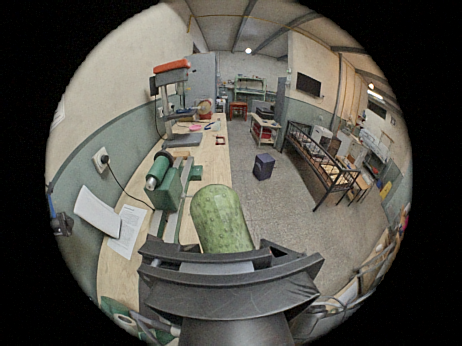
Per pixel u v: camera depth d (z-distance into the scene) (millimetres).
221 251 90
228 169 645
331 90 1439
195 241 359
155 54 482
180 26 511
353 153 1891
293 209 1433
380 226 757
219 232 96
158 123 904
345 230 1051
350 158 1589
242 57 3198
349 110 1624
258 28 1080
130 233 332
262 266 56
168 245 67
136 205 437
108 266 184
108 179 384
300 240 1098
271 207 1469
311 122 2034
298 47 965
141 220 387
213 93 1455
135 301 131
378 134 1576
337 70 1025
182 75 526
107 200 365
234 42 2050
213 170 636
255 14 535
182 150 788
